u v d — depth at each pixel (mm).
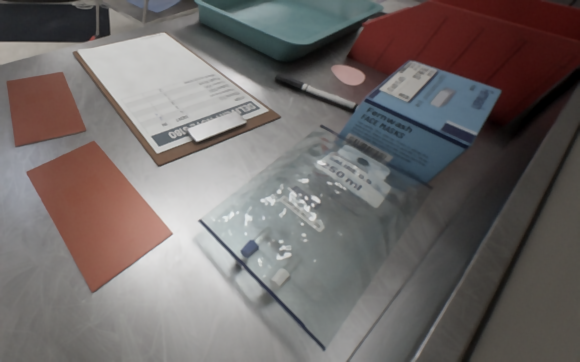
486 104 366
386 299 273
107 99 488
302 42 545
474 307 191
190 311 262
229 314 261
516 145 381
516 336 162
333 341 248
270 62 593
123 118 450
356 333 252
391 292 278
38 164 382
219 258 297
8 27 2766
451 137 321
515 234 230
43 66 560
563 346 135
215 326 254
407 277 288
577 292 154
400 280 286
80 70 553
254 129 443
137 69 552
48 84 512
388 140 369
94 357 236
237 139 426
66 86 509
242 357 238
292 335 250
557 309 155
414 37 518
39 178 362
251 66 580
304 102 496
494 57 448
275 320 258
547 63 409
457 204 353
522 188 264
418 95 378
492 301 205
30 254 295
